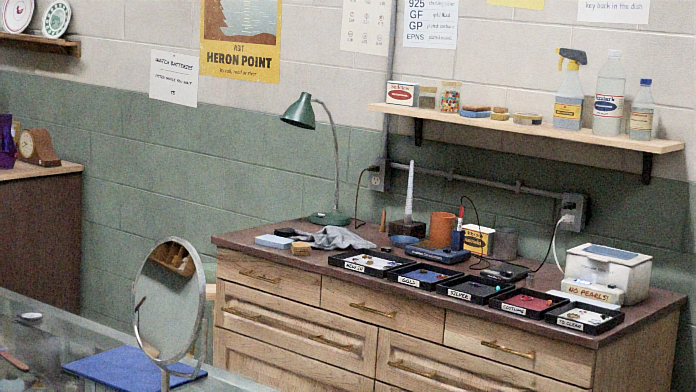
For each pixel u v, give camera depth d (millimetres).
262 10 3885
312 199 3842
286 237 3377
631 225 3090
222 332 3377
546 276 3101
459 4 3364
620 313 2690
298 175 3871
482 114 3231
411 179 3436
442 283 2865
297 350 3183
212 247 4197
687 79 2937
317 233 3402
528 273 2973
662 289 3038
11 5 4810
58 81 4686
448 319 2827
